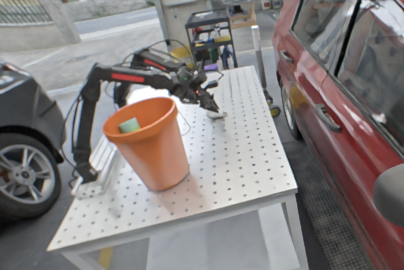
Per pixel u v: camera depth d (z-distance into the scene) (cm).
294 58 167.5
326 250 147.6
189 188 93.7
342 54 120.0
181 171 94.8
